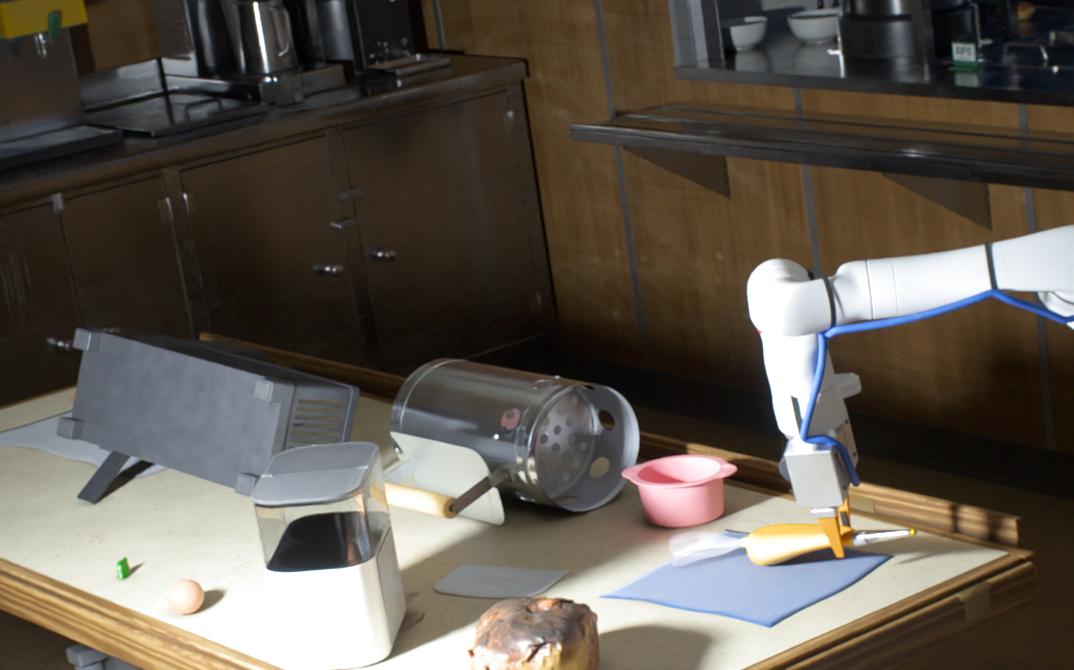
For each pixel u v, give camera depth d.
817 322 2.825
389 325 6.034
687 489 3.223
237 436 3.463
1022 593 2.998
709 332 5.963
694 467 3.316
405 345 6.072
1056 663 4.457
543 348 6.392
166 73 6.210
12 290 5.428
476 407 3.368
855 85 5.355
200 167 5.661
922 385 5.483
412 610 3.080
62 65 5.749
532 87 6.189
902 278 2.813
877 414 5.617
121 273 5.581
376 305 6.003
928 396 5.480
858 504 3.238
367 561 2.898
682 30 5.728
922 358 5.459
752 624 2.909
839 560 3.068
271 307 5.828
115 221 5.552
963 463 5.459
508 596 3.080
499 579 3.139
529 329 6.291
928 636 2.910
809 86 5.459
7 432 4.042
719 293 5.895
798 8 6.177
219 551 3.373
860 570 3.027
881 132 5.183
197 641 3.067
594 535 3.259
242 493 3.420
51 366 5.512
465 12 6.300
